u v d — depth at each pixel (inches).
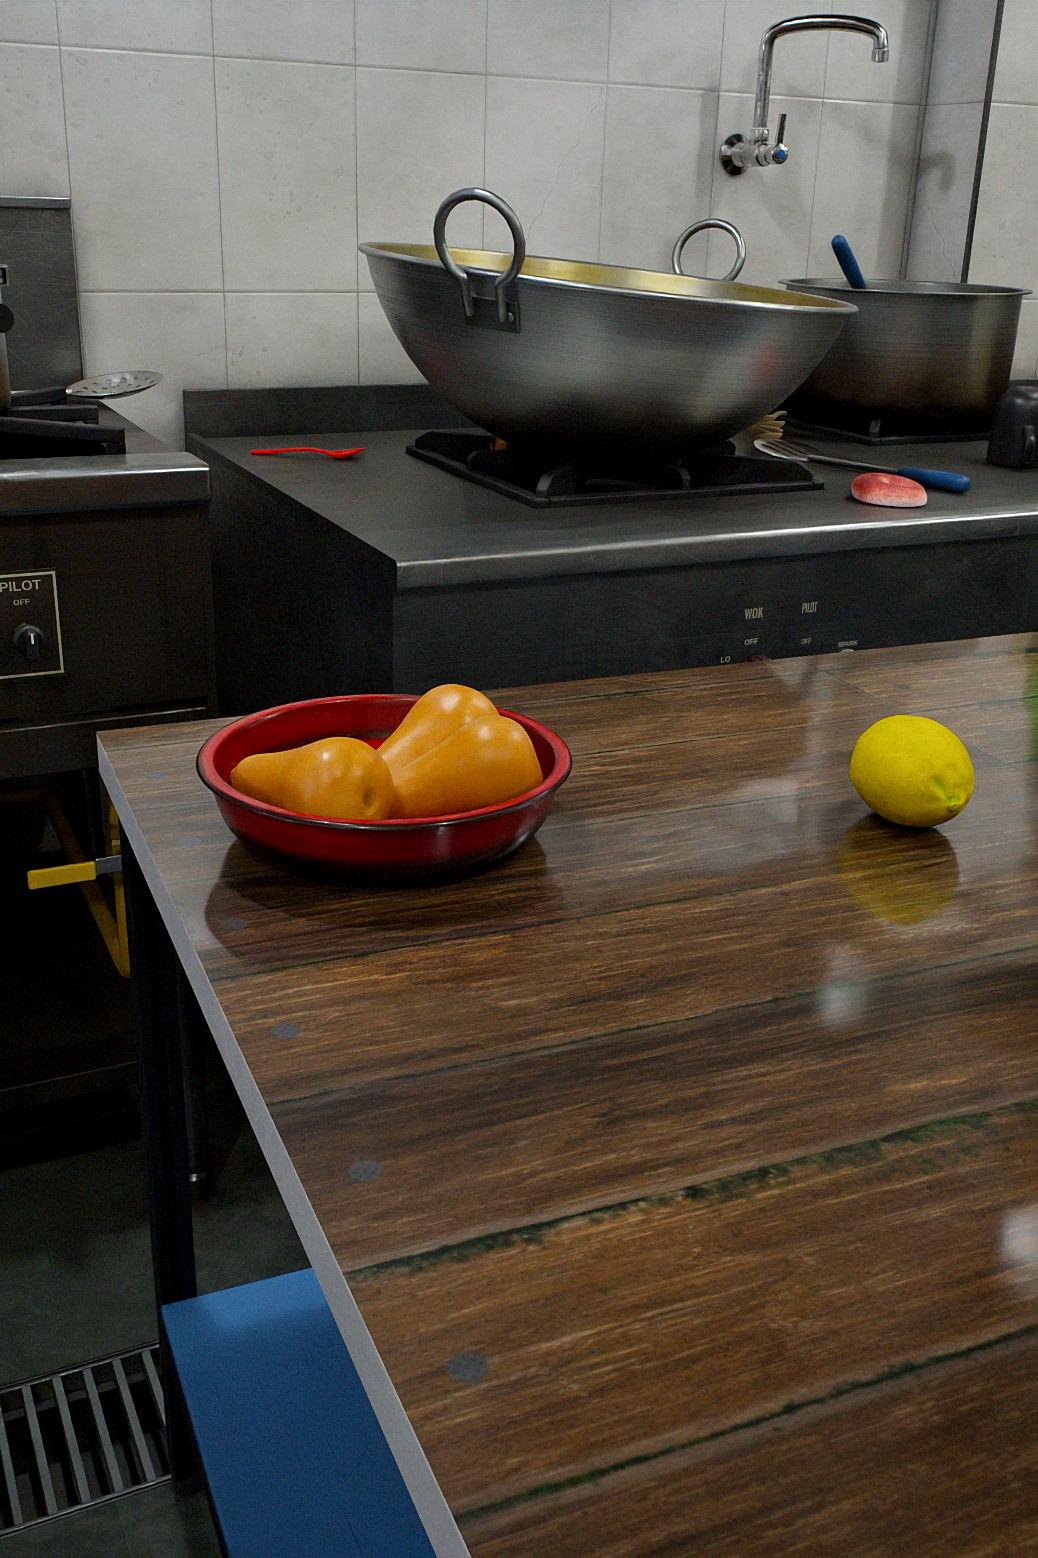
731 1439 19.42
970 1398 20.21
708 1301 21.85
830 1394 20.21
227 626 79.40
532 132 85.61
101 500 54.25
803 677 51.00
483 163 84.97
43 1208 68.38
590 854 36.67
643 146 88.90
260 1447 44.55
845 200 96.33
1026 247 96.76
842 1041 28.78
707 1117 26.25
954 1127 26.19
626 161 88.76
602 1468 18.91
